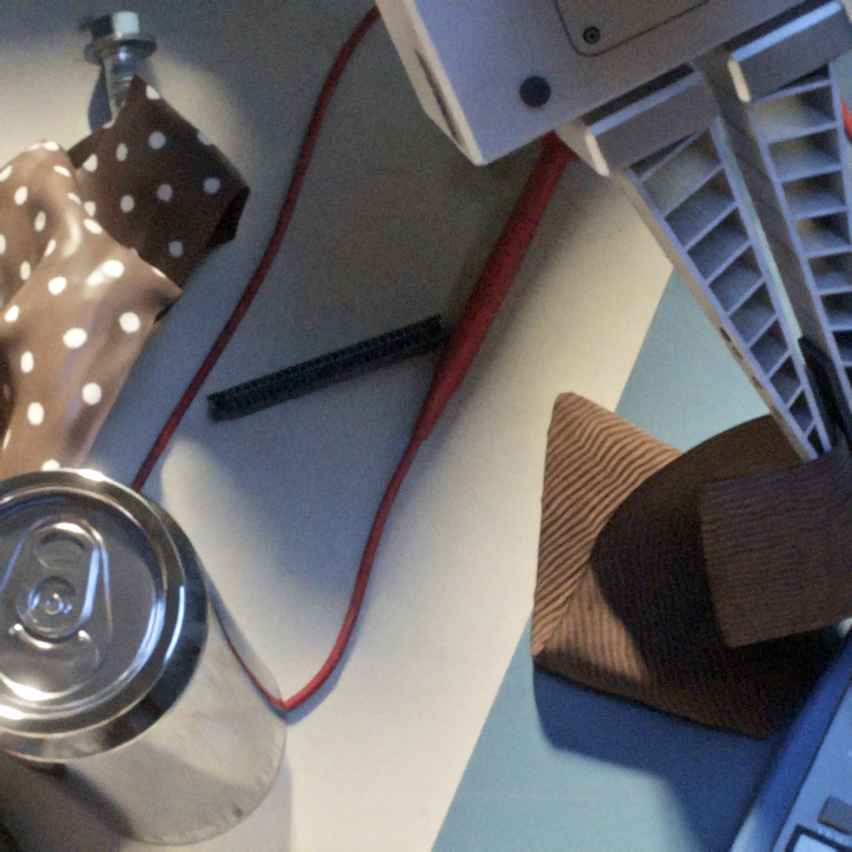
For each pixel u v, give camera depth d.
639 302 0.687
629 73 0.440
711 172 0.464
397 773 0.648
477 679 0.655
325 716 0.654
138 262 0.629
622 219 0.696
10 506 0.498
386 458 0.677
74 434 0.608
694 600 0.646
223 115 0.714
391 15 0.443
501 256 0.683
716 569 0.531
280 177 0.706
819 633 0.648
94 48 0.701
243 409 0.677
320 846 0.643
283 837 0.644
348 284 0.694
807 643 0.645
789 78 0.456
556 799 0.641
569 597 0.656
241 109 0.714
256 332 0.691
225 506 0.675
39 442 0.609
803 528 0.516
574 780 0.643
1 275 0.660
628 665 0.635
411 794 0.646
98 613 0.491
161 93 0.717
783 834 0.593
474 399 0.681
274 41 0.721
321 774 0.649
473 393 0.681
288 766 0.650
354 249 0.697
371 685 0.656
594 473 0.659
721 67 0.458
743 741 0.643
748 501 0.510
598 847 0.636
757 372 0.491
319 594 0.665
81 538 0.495
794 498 0.509
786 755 0.601
